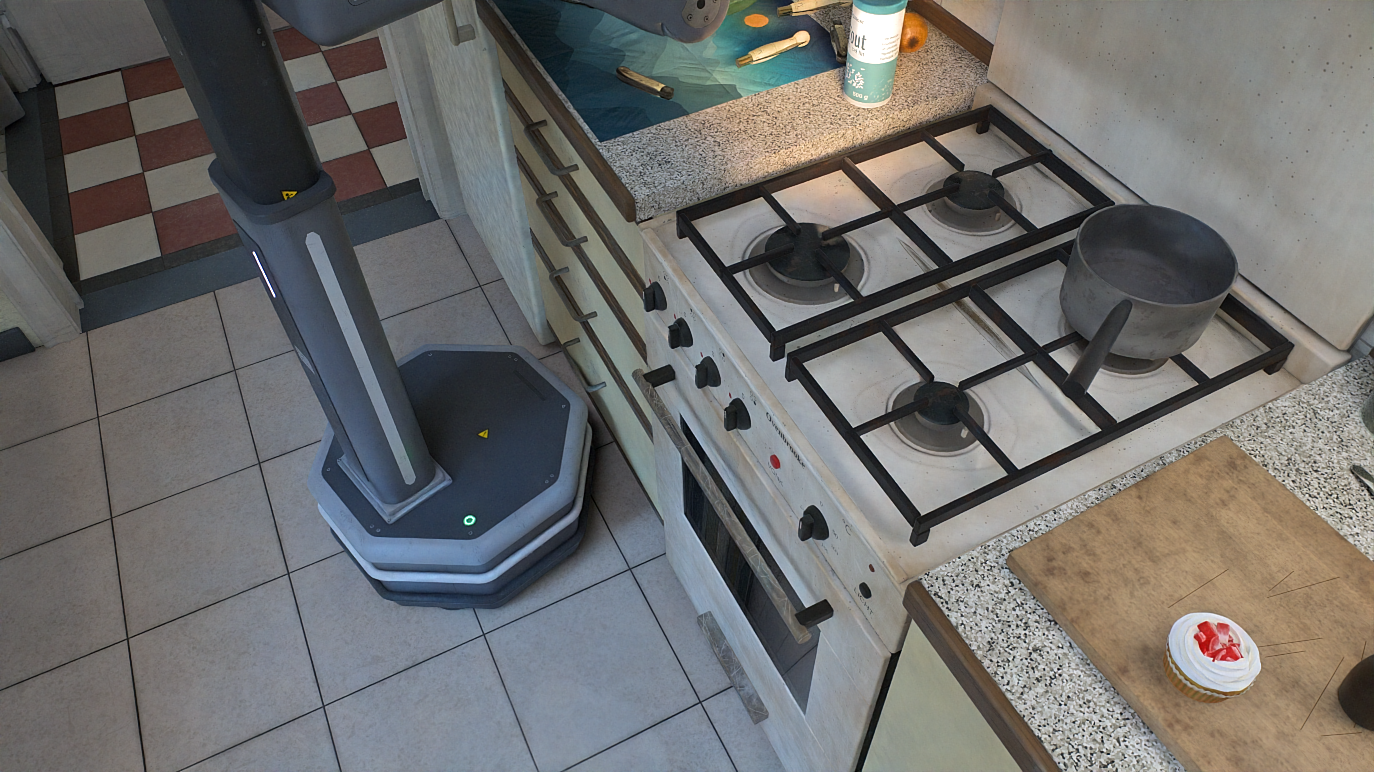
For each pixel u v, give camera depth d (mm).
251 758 1677
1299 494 918
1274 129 990
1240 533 869
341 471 1751
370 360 1443
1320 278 1003
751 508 1235
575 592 1871
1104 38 1145
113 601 1880
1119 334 1014
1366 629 807
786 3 1534
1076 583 840
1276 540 864
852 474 995
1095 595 833
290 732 1705
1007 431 1027
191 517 2003
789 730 1478
